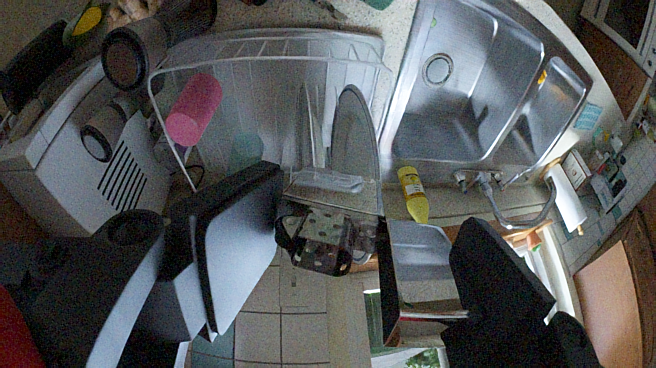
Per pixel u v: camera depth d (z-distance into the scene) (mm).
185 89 287
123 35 133
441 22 451
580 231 468
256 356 361
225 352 352
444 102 647
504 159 629
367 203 76
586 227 652
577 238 602
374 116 457
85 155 199
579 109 408
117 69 130
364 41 331
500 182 615
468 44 489
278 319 419
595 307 304
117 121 218
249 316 412
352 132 355
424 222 490
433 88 608
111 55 118
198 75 309
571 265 513
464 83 590
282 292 452
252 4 269
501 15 296
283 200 72
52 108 119
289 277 476
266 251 62
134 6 190
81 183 190
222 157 473
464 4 403
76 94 160
